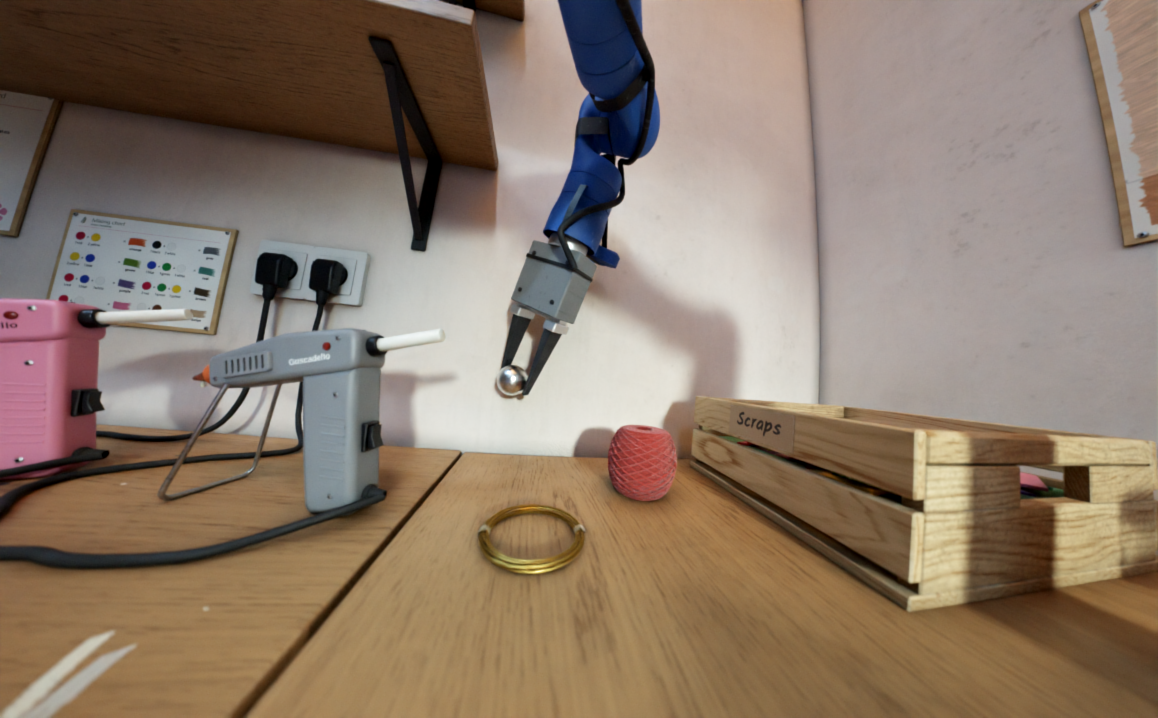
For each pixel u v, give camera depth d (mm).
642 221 466
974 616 130
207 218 330
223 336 327
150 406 303
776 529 219
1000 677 98
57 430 169
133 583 105
